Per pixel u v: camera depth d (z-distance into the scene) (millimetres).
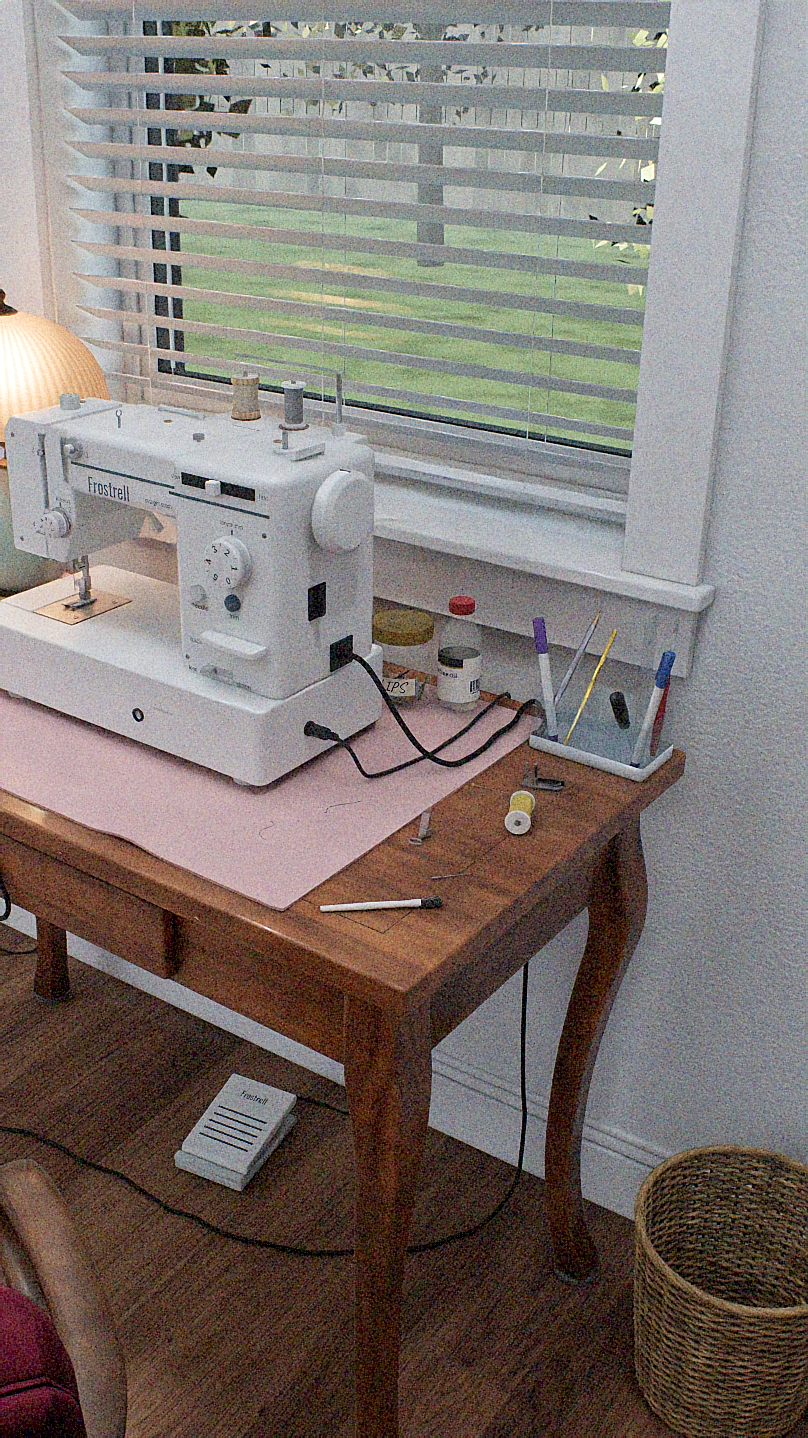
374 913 1227
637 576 1545
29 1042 2221
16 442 1494
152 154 1798
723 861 1645
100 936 1388
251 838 1330
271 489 1290
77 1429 752
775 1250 1704
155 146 1766
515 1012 1915
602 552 1614
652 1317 1564
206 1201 1926
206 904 1238
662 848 1686
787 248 1354
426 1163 2004
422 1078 1243
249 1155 1960
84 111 1819
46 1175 1104
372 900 1245
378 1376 1436
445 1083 2021
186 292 1841
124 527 1564
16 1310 751
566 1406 1642
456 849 1327
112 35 1867
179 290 1840
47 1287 1003
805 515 1441
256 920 1213
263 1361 1690
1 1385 711
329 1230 1885
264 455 1355
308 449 1338
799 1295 1686
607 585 1549
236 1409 1628
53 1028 2255
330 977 1175
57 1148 2010
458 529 1677
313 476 1326
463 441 1689
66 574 1960
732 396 1439
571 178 1479
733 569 1507
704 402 1438
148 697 1443
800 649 1497
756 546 1483
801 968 1636
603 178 1460
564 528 1690
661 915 1722
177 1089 2132
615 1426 1618
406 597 1745
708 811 1632
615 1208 1922
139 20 1761
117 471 1419
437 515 1724
